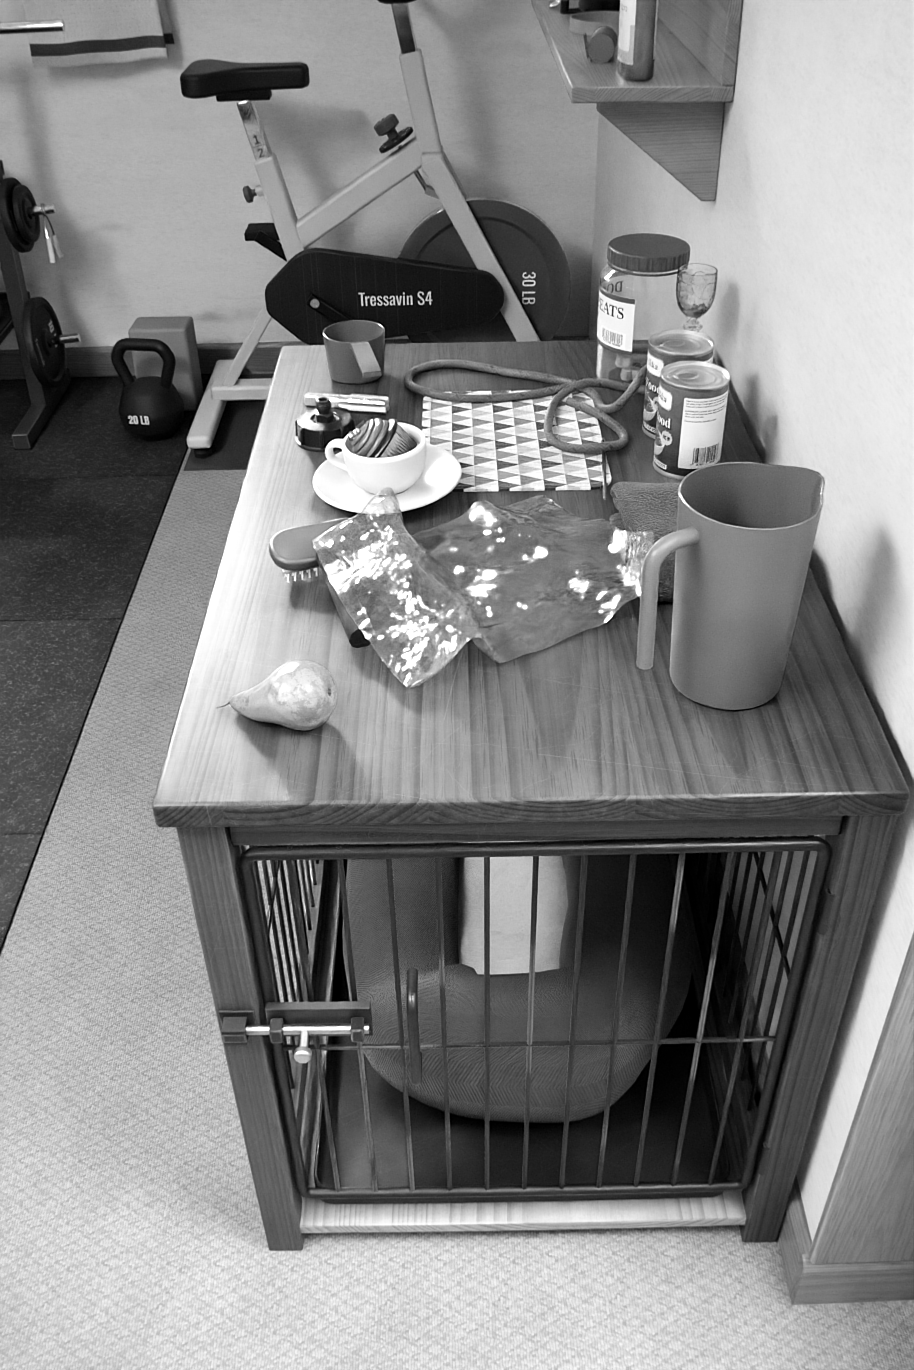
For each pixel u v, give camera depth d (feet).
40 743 6.924
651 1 4.978
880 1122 3.648
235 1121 4.983
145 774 6.725
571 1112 4.528
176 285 10.701
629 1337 4.254
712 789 3.135
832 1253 4.118
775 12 4.408
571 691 3.474
